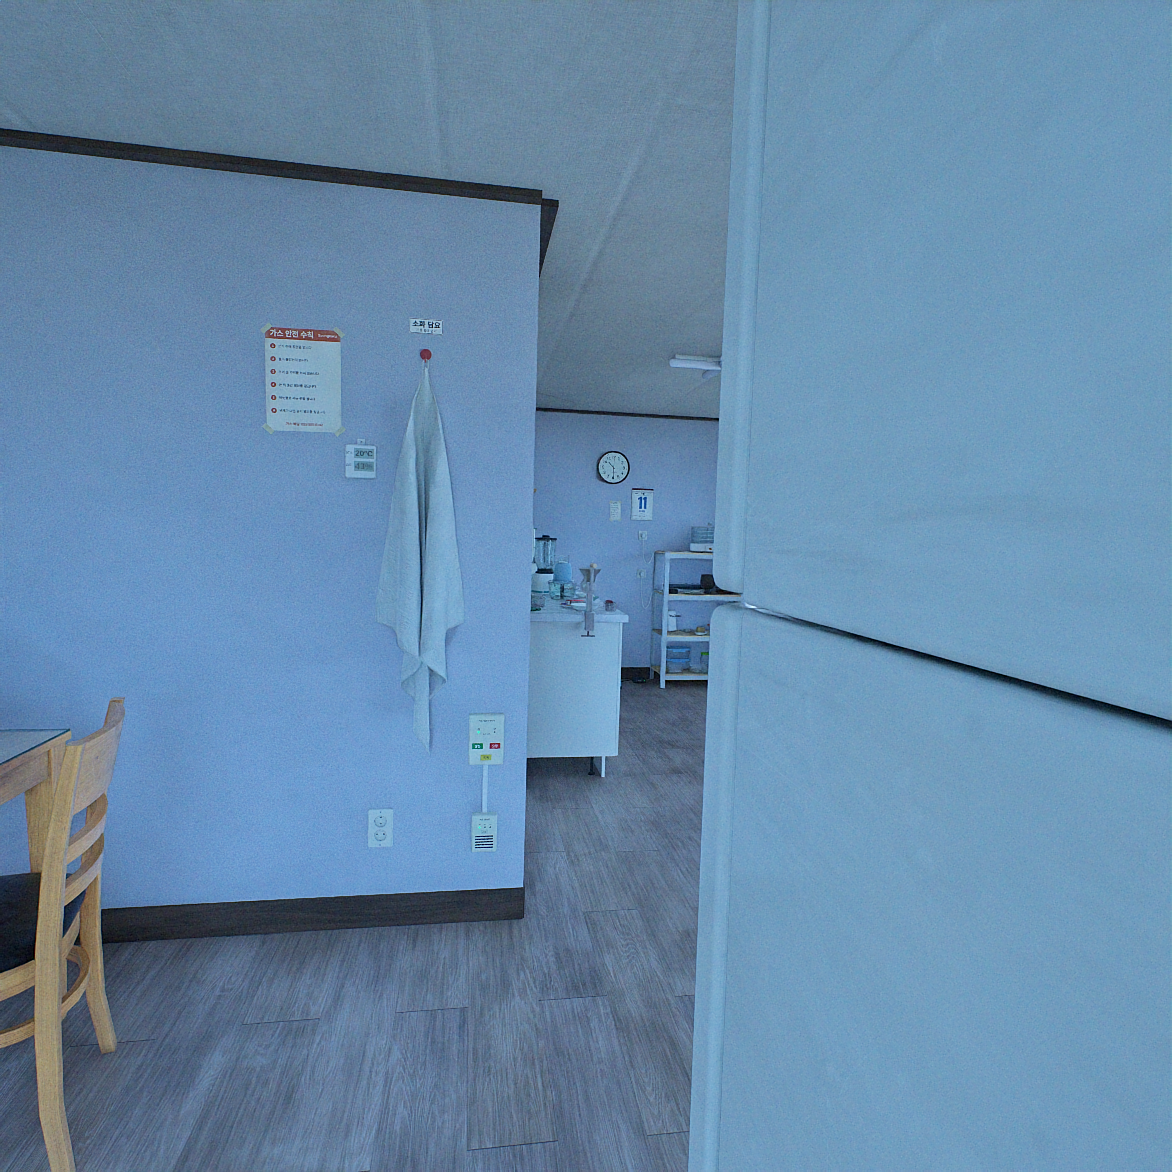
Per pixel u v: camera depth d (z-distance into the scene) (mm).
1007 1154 221
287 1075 1715
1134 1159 180
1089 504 195
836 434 331
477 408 2287
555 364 4521
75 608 2147
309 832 2299
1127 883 182
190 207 2120
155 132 1972
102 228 2088
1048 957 206
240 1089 1670
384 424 2246
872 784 296
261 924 2290
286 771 2274
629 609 6415
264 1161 1486
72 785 1382
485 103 1782
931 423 263
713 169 2064
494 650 2350
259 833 2275
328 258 2187
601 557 6342
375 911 2343
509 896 2410
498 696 2362
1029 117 220
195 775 2233
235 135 1972
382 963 2157
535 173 2119
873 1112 292
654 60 1602
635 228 2476
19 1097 1636
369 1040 1837
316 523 2236
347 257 2196
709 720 497
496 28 1517
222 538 2196
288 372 2190
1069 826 200
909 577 274
